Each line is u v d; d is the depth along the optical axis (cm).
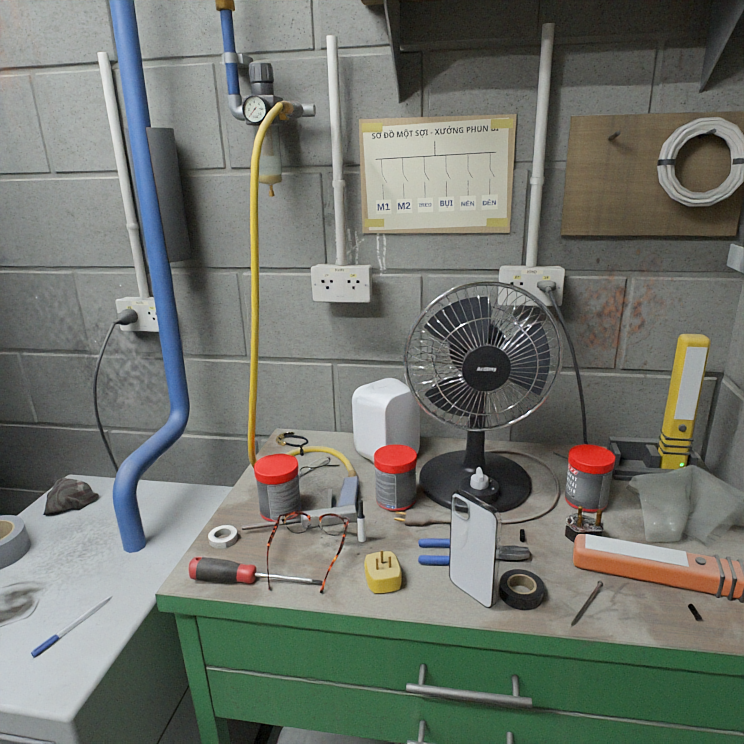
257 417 135.0
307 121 108.6
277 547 92.4
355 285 113.3
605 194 103.7
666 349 113.4
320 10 101.6
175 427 119.7
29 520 117.7
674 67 95.8
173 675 102.5
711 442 117.2
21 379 142.1
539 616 77.4
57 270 129.7
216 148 113.4
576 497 99.0
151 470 145.9
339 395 129.5
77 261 127.6
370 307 120.3
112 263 126.4
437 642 77.6
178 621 88.0
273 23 103.5
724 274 107.0
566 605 79.1
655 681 75.2
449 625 76.3
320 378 128.5
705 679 73.7
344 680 84.6
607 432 121.9
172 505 121.7
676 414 103.7
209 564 84.3
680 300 109.6
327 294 115.0
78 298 131.4
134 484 104.8
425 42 100.8
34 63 113.0
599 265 109.9
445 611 78.6
